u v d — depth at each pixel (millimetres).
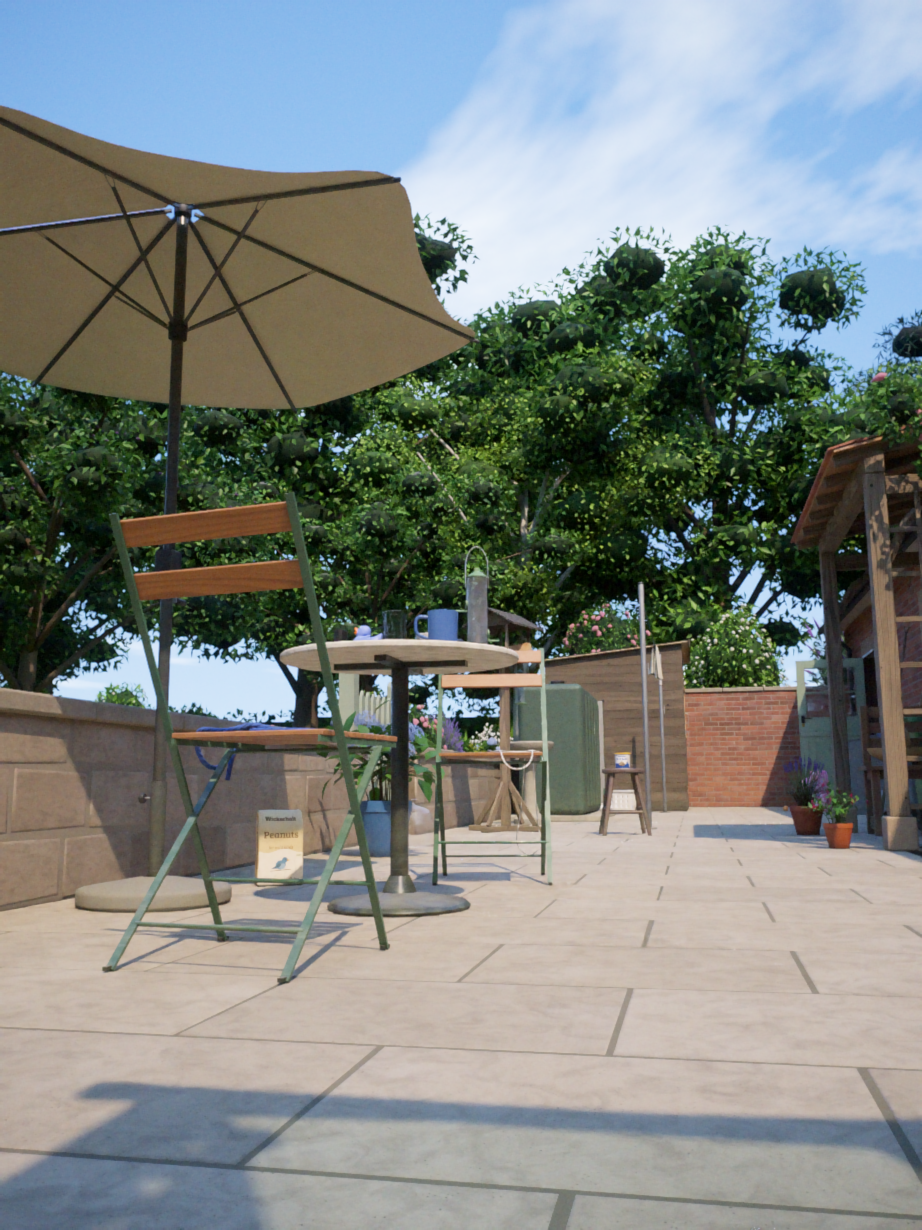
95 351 3977
